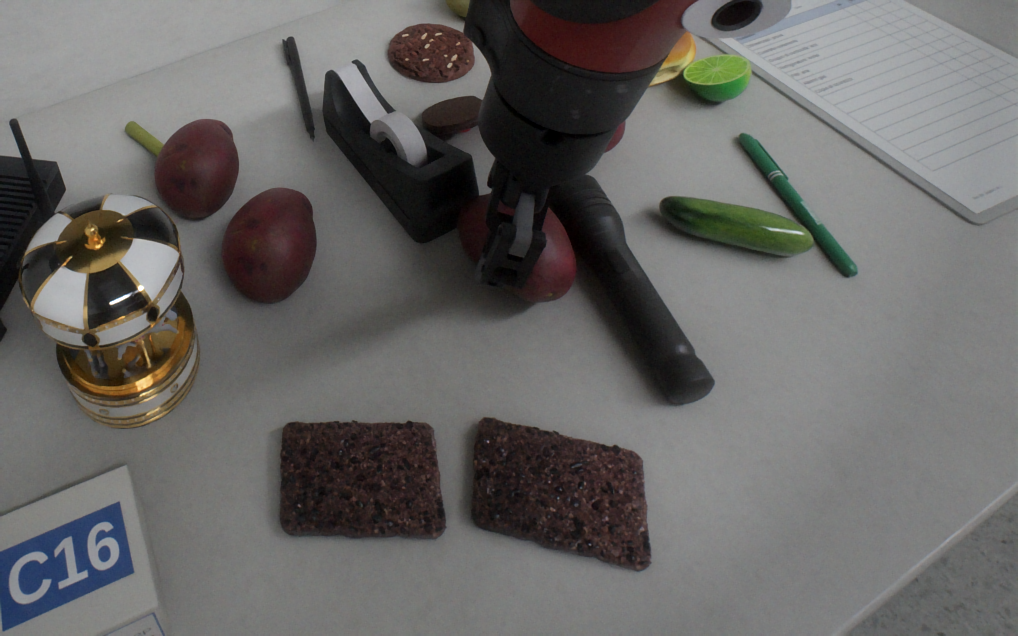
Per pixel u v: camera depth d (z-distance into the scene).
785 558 0.422
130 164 0.698
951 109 0.672
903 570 0.414
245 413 0.508
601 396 0.500
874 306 0.536
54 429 0.509
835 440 0.468
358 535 0.442
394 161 0.611
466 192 0.595
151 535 0.454
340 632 0.410
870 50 0.740
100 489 0.434
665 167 0.649
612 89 0.379
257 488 0.471
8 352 0.557
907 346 0.511
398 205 0.608
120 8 0.751
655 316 0.508
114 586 0.396
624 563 0.419
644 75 0.377
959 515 0.432
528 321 0.546
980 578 1.130
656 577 0.420
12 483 0.484
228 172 0.611
